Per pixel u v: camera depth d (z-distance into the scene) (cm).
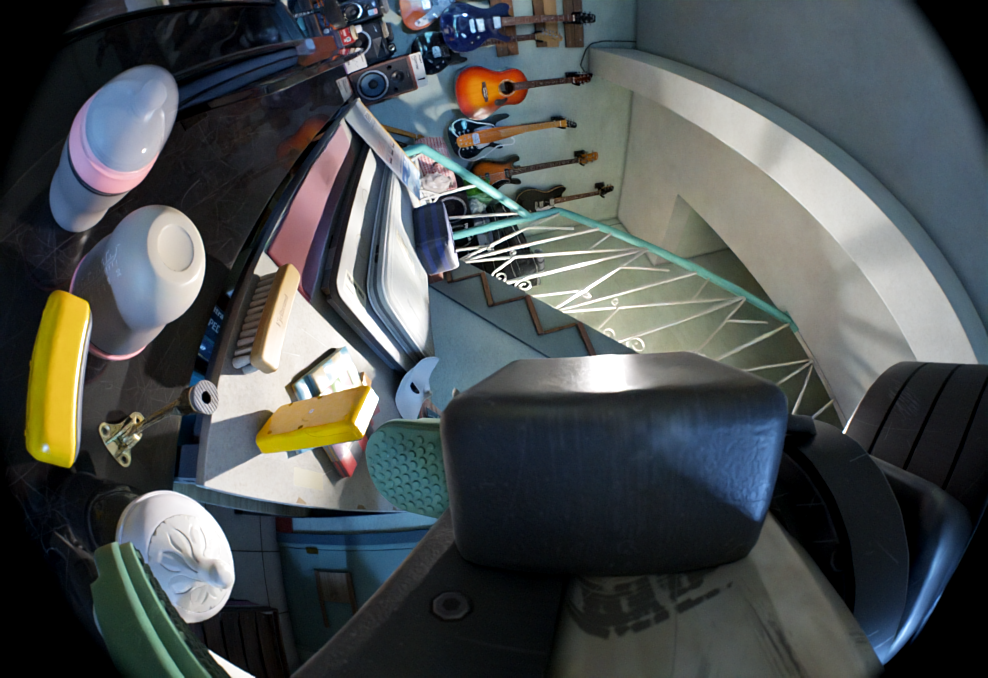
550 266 278.2
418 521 95.9
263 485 22.6
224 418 20.8
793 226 103.8
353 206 60.2
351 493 38.3
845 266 77.2
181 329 18.6
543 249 292.3
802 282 106.8
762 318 213.5
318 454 34.4
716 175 148.8
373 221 72.9
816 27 35.9
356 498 39.0
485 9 113.8
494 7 113.4
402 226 86.0
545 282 267.9
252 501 56.8
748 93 90.8
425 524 95.0
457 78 153.2
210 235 23.9
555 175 253.8
